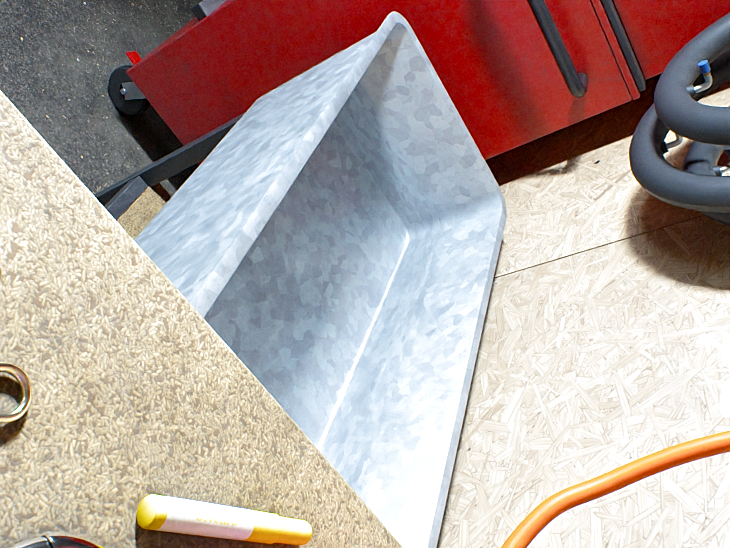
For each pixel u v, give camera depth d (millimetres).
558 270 1026
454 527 771
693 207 799
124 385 290
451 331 940
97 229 300
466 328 926
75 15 1484
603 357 843
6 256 263
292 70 1276
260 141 868
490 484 789
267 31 1242
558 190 1203
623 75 1124
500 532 733
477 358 973
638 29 1103
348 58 957
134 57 1448
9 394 250
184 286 598
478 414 886
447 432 794
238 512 306
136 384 295
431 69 1035
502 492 771
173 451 301
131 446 285
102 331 288
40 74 1371
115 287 299
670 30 1091
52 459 257
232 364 343
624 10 1091
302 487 360
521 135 1234
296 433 367
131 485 280
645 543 638
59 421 263
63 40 1440
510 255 1128
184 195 870
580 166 1224
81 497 262
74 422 268
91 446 271
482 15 1124
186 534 295
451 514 788
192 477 305
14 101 1308
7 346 254
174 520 277
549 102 1184
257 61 1284
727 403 702
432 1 1132
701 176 795
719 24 921
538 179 1272
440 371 886
